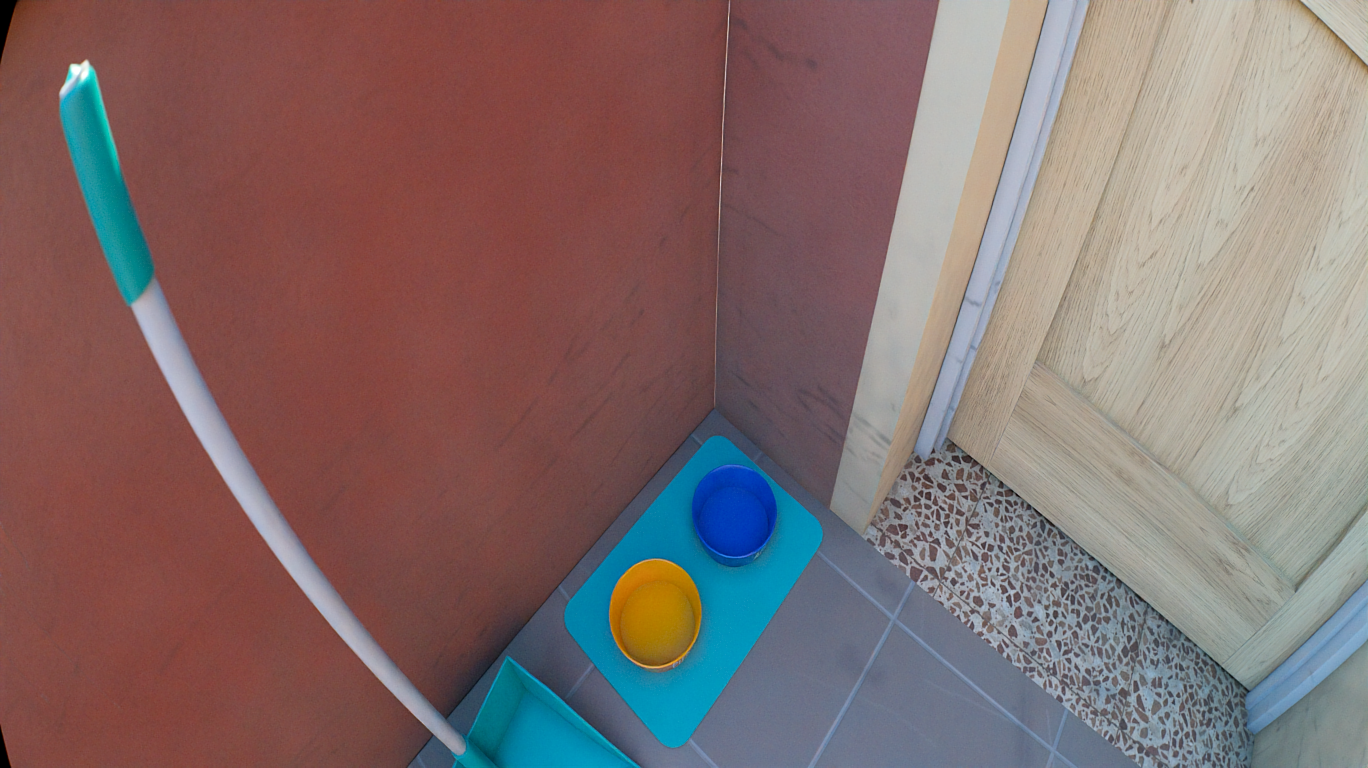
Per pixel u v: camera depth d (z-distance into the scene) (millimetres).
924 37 532
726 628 867
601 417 793
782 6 612
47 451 120
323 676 464
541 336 625
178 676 271
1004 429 1028
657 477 997
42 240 95
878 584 947
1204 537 832
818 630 890
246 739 363
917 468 1087
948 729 824
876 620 911
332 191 333
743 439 1067
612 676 796
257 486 255
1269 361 655
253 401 318
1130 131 671
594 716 761
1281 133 524
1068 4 585
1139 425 854
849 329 785
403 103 363
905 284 697
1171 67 594
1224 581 834
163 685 252
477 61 409
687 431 1039
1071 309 852
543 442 700
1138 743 825
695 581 901
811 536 976
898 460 989
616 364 776
